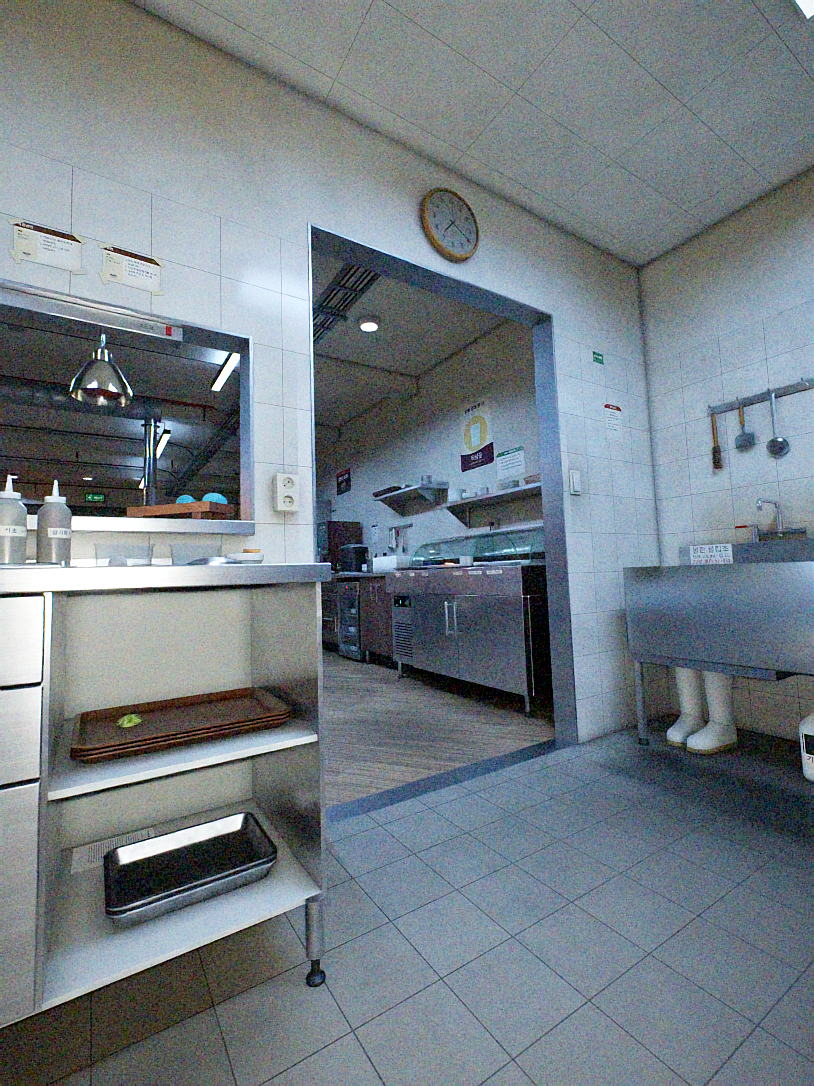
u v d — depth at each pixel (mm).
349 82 1761
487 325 3925
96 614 1301
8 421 5812
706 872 1299
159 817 1339
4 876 744
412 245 2006
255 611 1472
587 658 2372
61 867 1141
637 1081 777
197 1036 879
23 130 1318
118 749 937
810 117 1960
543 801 1729
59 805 1120
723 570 1949
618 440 2661
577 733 2283
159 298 1467
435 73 1739
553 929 1112
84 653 1279
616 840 1467
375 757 2201
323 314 3224
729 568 1931
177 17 1540
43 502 9100
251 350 1601
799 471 2236
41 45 1358
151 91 1505
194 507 1474
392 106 1856
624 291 2818
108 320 1407
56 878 1059
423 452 4803
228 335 1572
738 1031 855
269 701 1241
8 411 5483
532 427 3608
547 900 1210
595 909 1173
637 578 2257
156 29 1529
